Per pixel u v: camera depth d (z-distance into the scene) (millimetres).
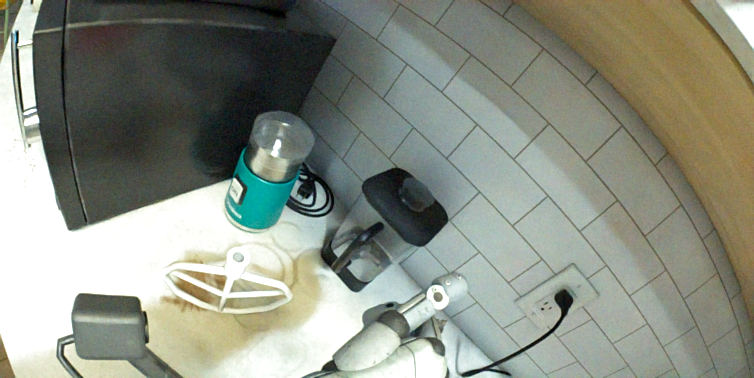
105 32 155
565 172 374
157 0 211
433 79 439
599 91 315
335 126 568
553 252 413
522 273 451
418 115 471
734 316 232
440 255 527
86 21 134
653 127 268
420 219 401
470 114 426
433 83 441
